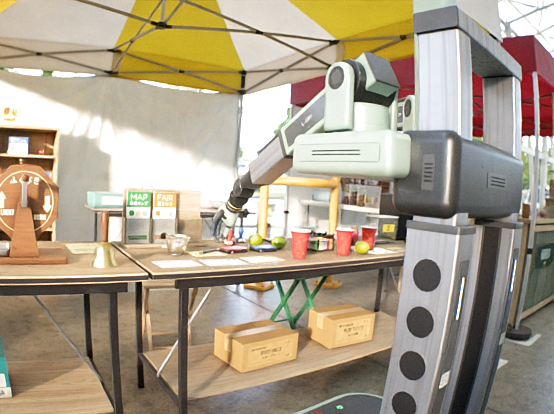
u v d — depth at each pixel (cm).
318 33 331.0
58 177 362.4
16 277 97.7
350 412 121.7
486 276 96.7
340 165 82.2
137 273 117.5
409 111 111.6
